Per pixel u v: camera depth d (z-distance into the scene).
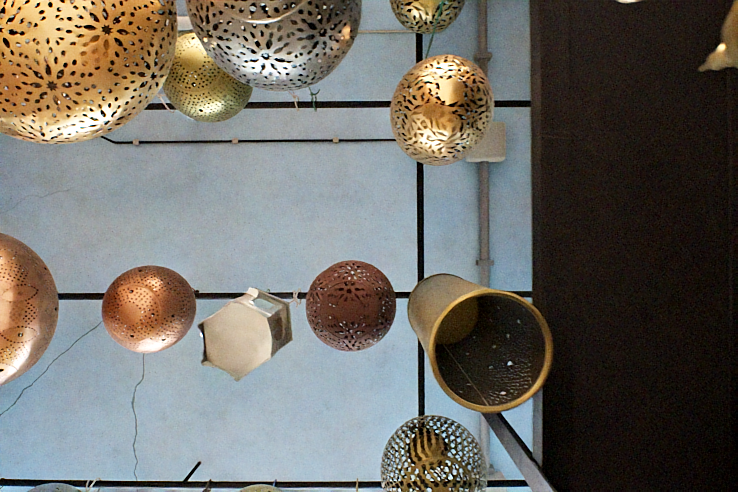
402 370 1.052
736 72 0.466
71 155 1.052
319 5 0.480
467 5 1.052
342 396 1.052
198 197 1.052
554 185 0.466
